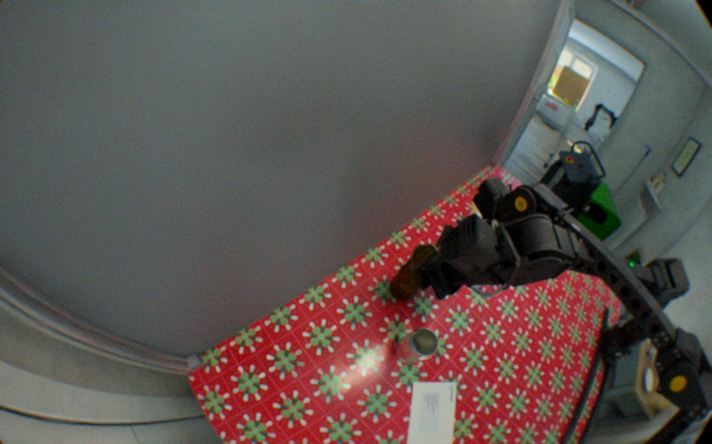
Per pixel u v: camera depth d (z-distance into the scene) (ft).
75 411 0.347
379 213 1.696
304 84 0.641
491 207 1.296
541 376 1.348
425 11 0.659
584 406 1.040
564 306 1.794
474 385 1.367
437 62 0.929
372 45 0.671
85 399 0.475
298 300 1.744
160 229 0.619
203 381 1.232
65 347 0.578
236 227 0.866
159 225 0.608
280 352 1.473
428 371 1.453
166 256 0.698
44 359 0.357
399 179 1.531
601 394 1.019
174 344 1.063
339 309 1.731
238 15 0.375
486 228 0.901
